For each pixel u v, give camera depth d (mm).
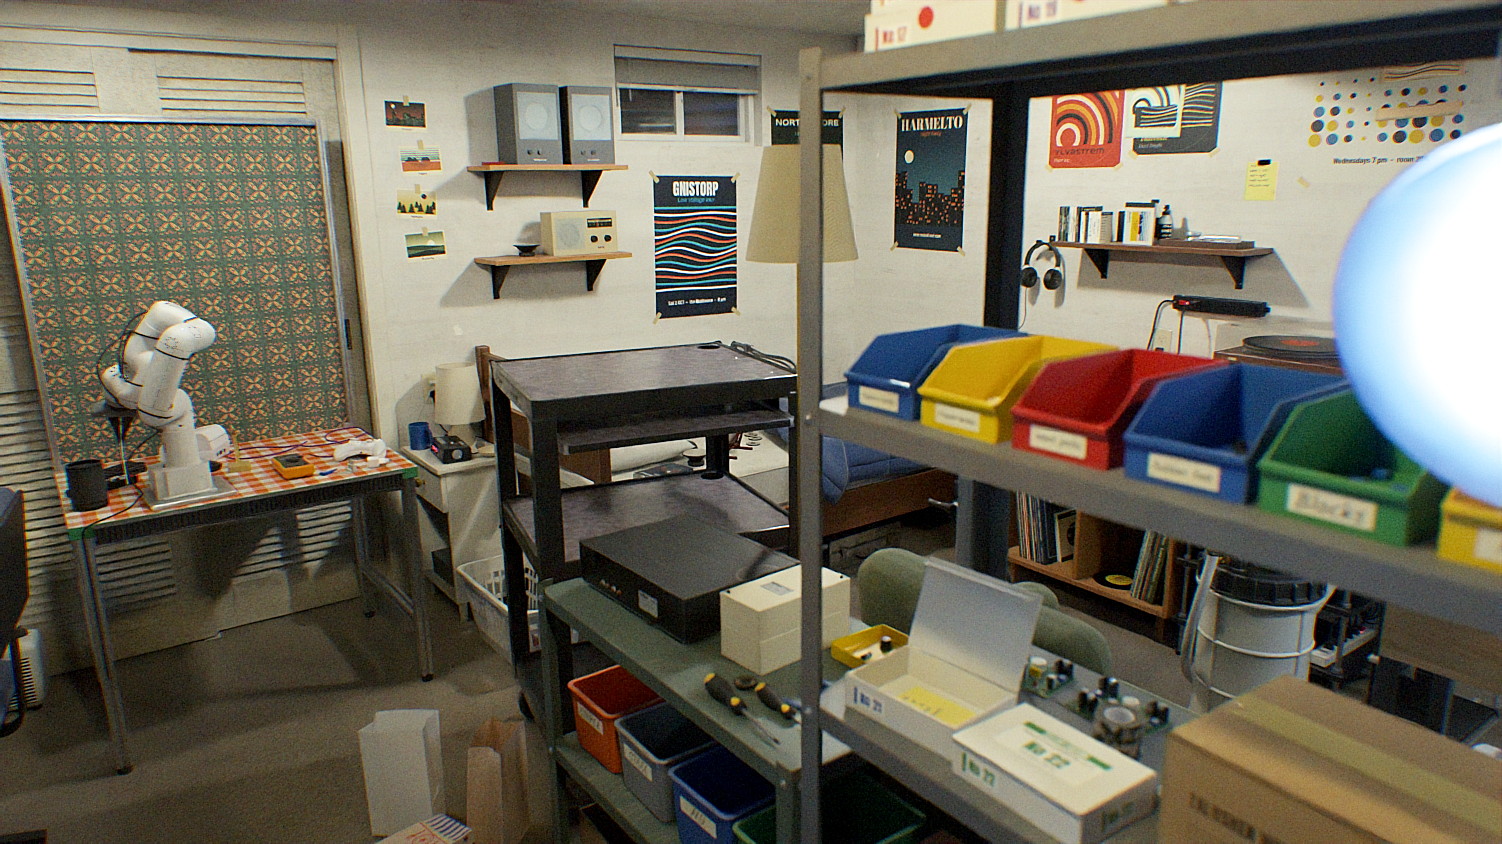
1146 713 1199
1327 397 806
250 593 3519
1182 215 3433
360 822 2434
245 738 2812
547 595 1900
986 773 1050
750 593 1618
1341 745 896
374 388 3579
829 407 1145
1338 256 3046
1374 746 895
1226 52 868
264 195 3178
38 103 2894
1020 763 1028
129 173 2952
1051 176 3839
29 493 3059
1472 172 498
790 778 1305
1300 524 743
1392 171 2892
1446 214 527
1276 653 2300
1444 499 717
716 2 3636
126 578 3258
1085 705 1211
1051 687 1258
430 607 3666
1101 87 1170
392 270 3542
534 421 2155
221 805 2509
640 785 1788
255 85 3253
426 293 3628
